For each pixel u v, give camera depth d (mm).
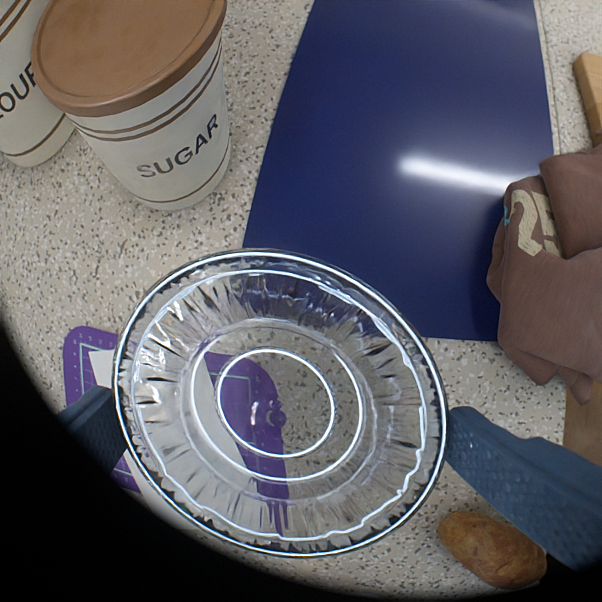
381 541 187
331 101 361
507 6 495
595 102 429
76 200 248
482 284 316
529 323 264
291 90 355
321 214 309
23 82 185
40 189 237
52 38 148
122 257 244
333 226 308
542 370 268
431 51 421
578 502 58
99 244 241
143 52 162
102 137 170
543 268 271
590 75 447
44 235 222
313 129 343
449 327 292
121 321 220
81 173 260
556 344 261
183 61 165
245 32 375
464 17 462
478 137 384
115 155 188
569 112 438
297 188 314
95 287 224
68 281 215
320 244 298
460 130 383
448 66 417
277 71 364
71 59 147
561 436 263
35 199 231
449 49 430
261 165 314
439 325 291
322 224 306
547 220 331
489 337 295
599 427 1084
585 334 274
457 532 180
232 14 382
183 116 197
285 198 307
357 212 318
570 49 494
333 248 299
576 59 473
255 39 374
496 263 318
